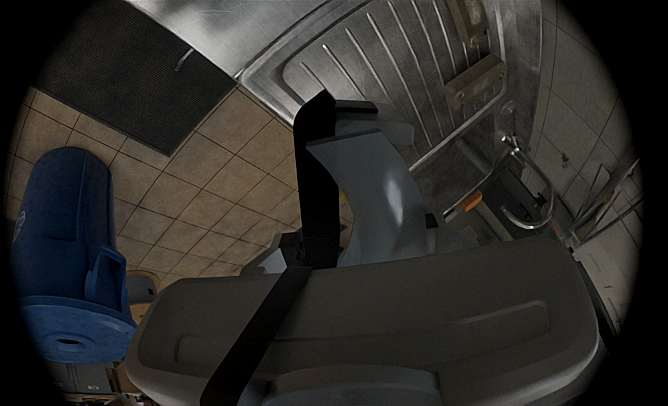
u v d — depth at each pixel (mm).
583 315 64
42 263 568
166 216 1671
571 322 65
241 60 348
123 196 1374
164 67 991
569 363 54
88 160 997
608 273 543
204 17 272
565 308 71
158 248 1847
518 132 917
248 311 112
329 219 173
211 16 276
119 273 853
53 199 746
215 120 1353
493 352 71
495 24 473
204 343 103
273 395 73
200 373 83
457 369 71
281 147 1718
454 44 488
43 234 639
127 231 1574
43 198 718
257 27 318
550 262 92
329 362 88
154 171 1381
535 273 91
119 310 779
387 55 456
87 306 619
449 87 571
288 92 431
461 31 445
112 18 675
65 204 780
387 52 450
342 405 72
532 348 66
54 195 759
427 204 1274
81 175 929
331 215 171
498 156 1052
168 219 1698
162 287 2229
